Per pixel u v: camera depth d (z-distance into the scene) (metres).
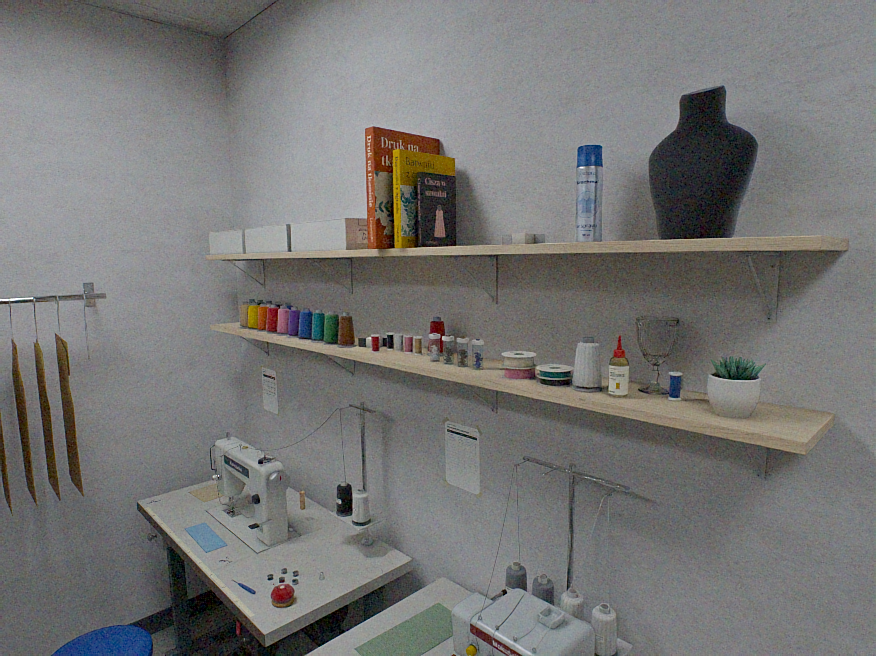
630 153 1.230
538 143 1.403
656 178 1.051
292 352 2.430
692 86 1.119
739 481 1.129
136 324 2.461
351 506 1.955
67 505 2.323
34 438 2.221
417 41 1.680
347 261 2.049
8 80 2.064
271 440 2.667
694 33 1.105
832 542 1.017
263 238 2.079
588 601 1.428
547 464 1.374
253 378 2.743
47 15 2.130
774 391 1.066
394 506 1.999
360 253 1.628
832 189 0.966
